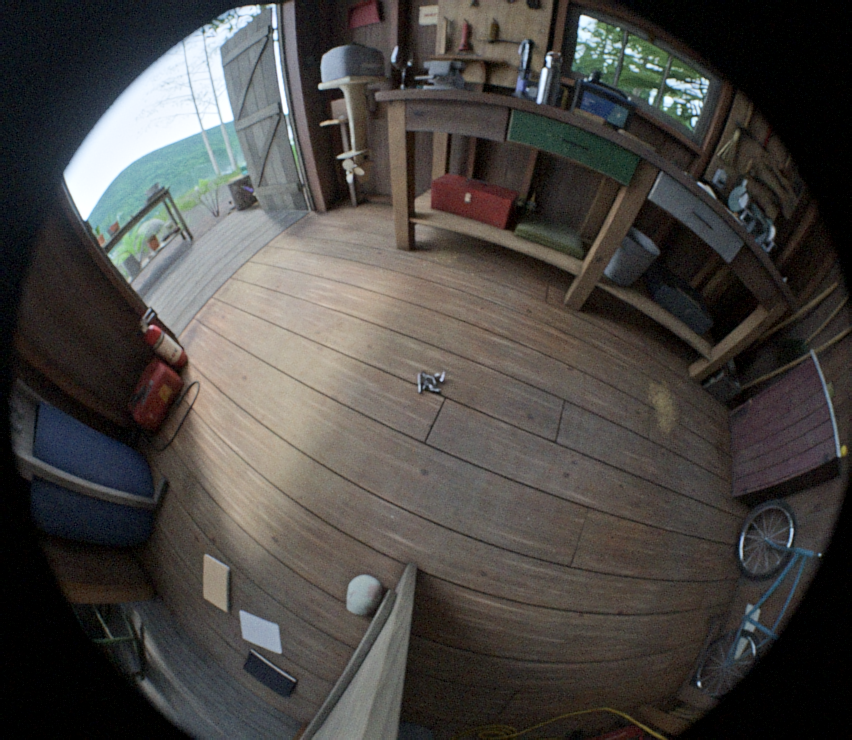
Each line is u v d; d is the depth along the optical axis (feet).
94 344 1.317
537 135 1.765
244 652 1.268
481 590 2.019
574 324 3.670
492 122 1.852
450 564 2.154
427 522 2.354
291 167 4.052
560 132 1.606
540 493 2.505
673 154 1.676
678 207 1.497
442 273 4.035
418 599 1.963
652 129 1.550
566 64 1.264
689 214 1.453
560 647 1.591
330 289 3.805
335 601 1.878
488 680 1.434
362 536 2.248
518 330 3.525
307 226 4.927
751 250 1.039
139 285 4.573
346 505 2.385
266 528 2.163
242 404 2.824
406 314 3.570
